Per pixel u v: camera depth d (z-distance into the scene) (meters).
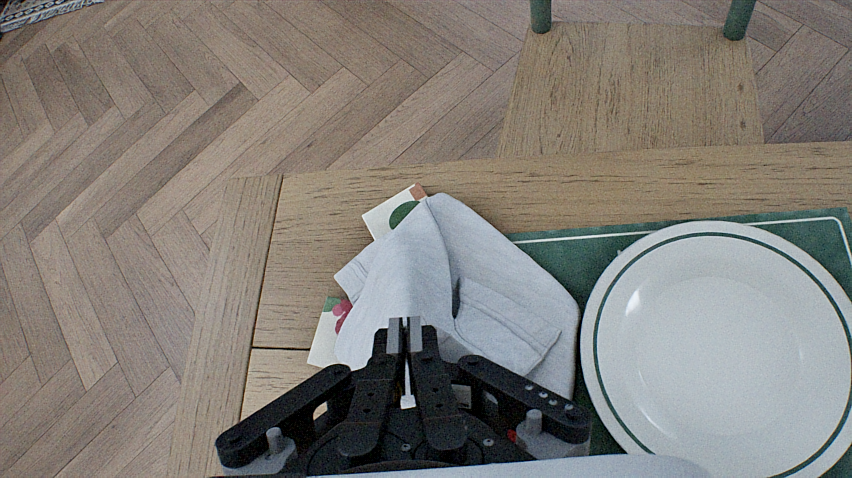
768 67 1.222
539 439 0.157
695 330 0.339
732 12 0.727
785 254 0.331
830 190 0.361
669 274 0.353
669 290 0.353
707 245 0.349
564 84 0.805
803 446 0.287
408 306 0.269
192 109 1.664
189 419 0.415
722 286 0.345
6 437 1.343
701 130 0.718
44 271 1.554
